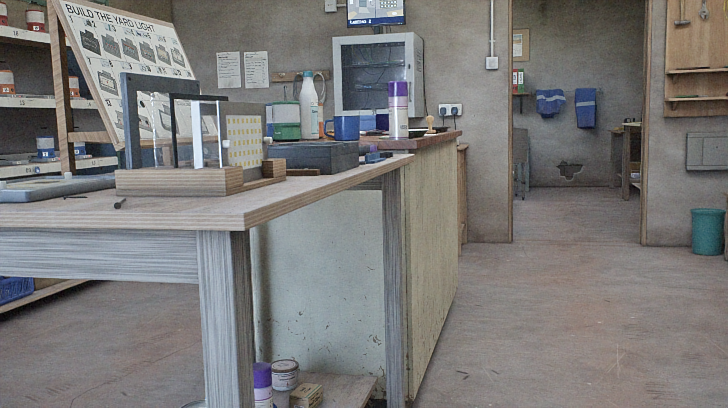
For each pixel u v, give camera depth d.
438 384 2.391
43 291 3.526
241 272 0.814
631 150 8.589
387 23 4.720
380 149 1.964
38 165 3.424
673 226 4.720
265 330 2.158
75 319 3.337
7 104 3.217
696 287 3.615
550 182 8.895
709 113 4.529
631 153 8.594
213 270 0.795
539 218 6.217
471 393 2.306
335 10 5.090
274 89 5.337
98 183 1.036
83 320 3.316
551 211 6.654
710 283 3.690
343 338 2.093
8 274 0.886
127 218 0.774
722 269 4.013
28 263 0.876
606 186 8.722
